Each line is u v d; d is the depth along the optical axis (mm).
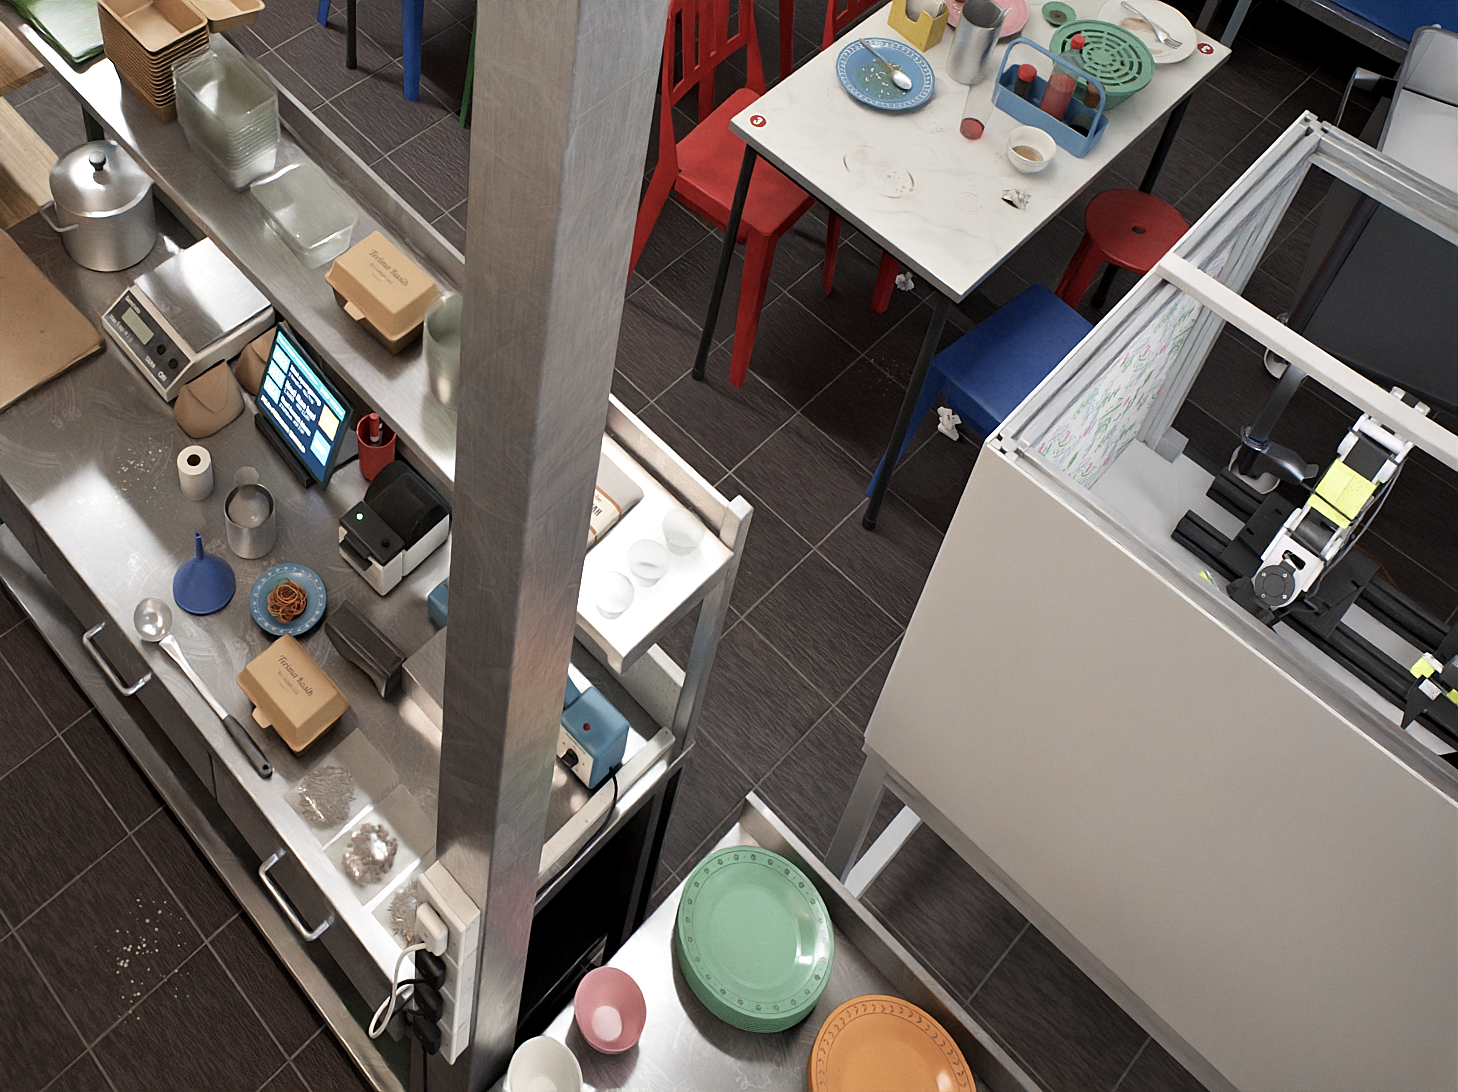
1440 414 4215
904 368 4227
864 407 4136
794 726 3543
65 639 3309
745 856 2369
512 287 1147
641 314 4303
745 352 4083
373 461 2738
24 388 2847
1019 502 1991
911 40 3784
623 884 2813
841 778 3471
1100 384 2348
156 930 3183
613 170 1084
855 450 4045
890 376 4209
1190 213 4649
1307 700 1796
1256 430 3896
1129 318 2150
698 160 4003
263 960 3156
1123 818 2113
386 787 2418
